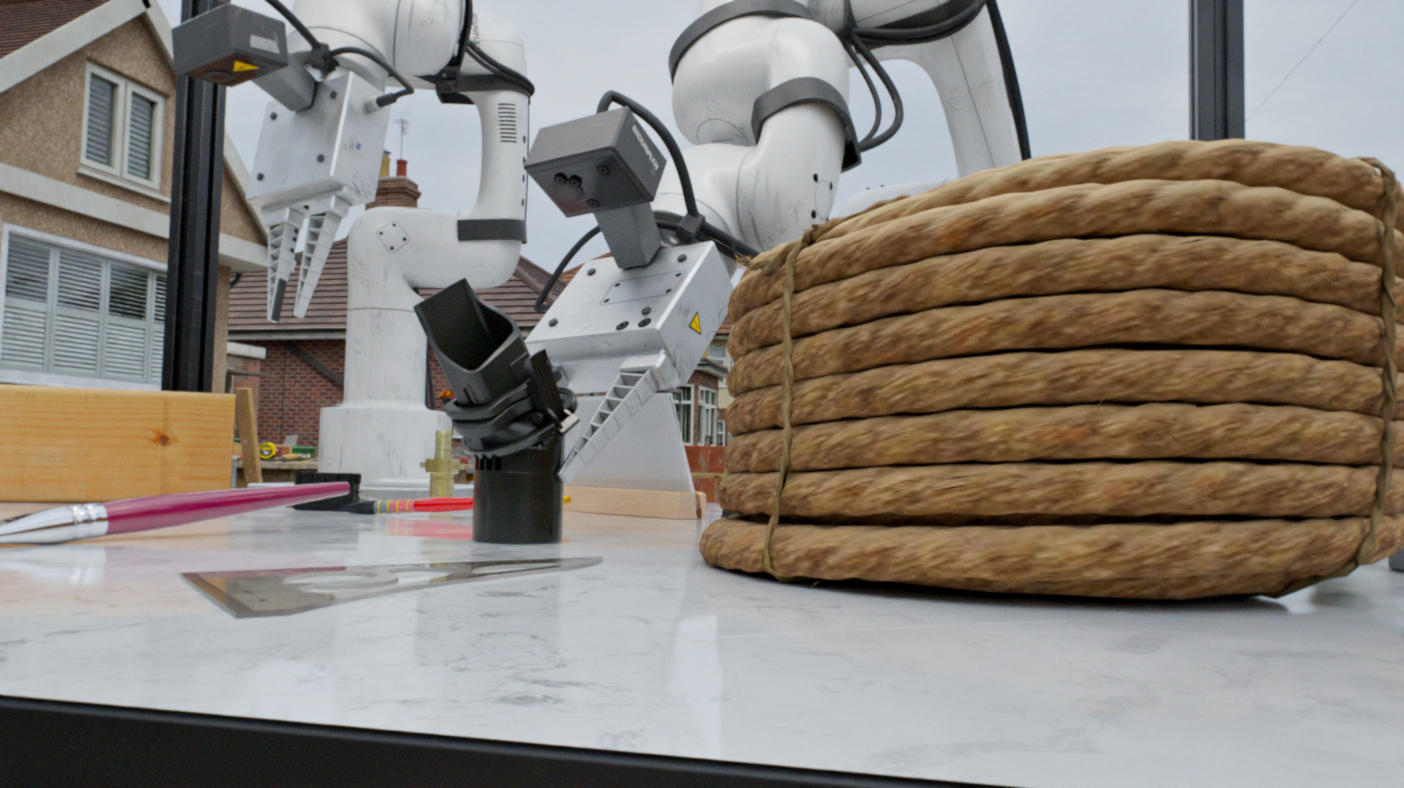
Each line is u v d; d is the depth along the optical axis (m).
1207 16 0.954
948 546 0.318
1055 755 0.153
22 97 8.716
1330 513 0.317
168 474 0.822
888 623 0.278
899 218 0.342
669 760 0.150
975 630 0.269
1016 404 0.319
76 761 0.172
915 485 0.327
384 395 1.018
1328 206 0.318
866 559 0.332
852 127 0.675
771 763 0.146
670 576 0.380
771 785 0.145
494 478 0.507
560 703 0.179
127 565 0.376
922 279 0.332
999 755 0.152
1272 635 0.272
